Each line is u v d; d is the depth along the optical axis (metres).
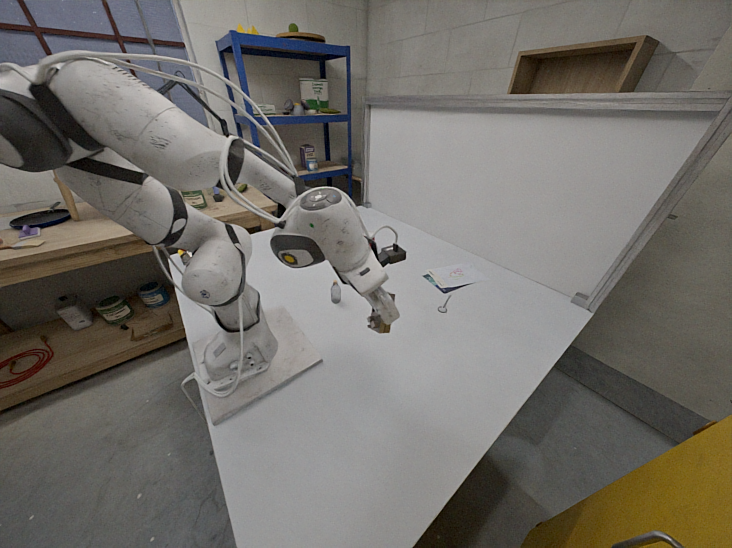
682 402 1.185
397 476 0.536
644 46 0.950
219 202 1.620
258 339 0.697
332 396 0.679
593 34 1.147
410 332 0.868
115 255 1.262
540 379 0.724
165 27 1.549
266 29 1.755
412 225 1.601
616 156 0.795
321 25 1.932
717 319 1.016
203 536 0.979
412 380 0.719
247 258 0.607
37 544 0.962
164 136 0.342
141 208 0.458
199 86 0.381
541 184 0.977
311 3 1.835
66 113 0.319
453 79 1.705
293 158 2.272
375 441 0.590
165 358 1.648
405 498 0.506
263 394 0.671
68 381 1.433
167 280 2.128
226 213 1.465
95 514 1.031
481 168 1.138
